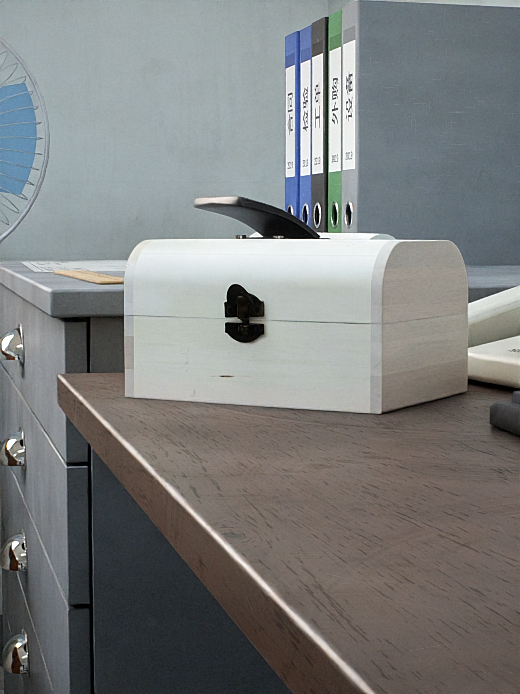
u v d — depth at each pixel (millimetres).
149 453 723
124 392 988
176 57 2908
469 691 352
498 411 803
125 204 2909
